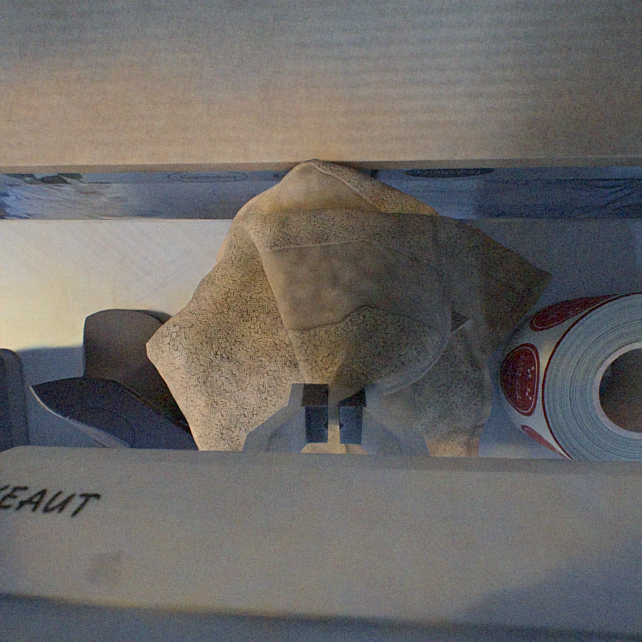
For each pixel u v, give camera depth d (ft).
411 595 0.196
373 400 0.404
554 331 0.549
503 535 0.224
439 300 0.522
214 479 0.274
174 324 0.526
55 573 0.216
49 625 0.198
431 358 0.488
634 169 0.662
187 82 0.618
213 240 0.696
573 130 0.578
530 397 0.566
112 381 0.544
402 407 0.575
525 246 0.652
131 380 0.606
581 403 0.530
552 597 0.192
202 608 0.198
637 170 0.666
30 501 0.262
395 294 0.471
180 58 0.615
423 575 0.205
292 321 0.494
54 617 0.202
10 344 0.750
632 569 0.203
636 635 0.177
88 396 0.513
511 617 0.185
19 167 0.665
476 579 0.202
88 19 0.621
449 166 0.623
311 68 0.600
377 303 0.458
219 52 0.609
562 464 0.274
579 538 0.220
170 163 0.635
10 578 0.214
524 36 0.570
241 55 0.607
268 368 0.543
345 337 0.464
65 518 0.249
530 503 0.243
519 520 0.233
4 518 0.252
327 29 0.592
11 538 0.238
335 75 0.598
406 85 0.591
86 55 0.627
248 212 0.671
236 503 0.254
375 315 0.450
